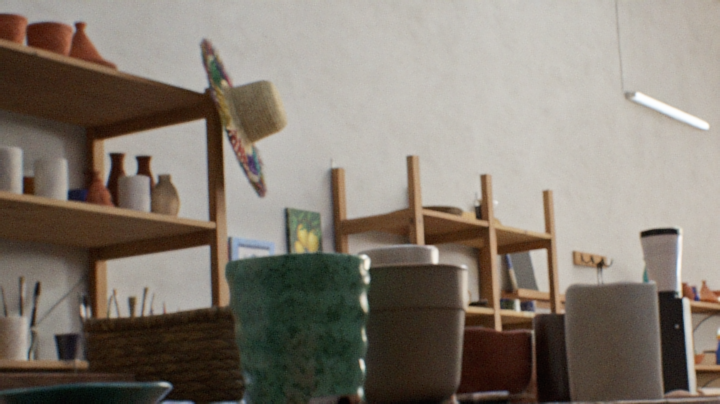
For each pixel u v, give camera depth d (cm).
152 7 463.9
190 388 109.2
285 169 516.7
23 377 96.8
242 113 398.0
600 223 756.1
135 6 456.8
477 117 650.0
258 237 498.0
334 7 557.7
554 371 107.5
